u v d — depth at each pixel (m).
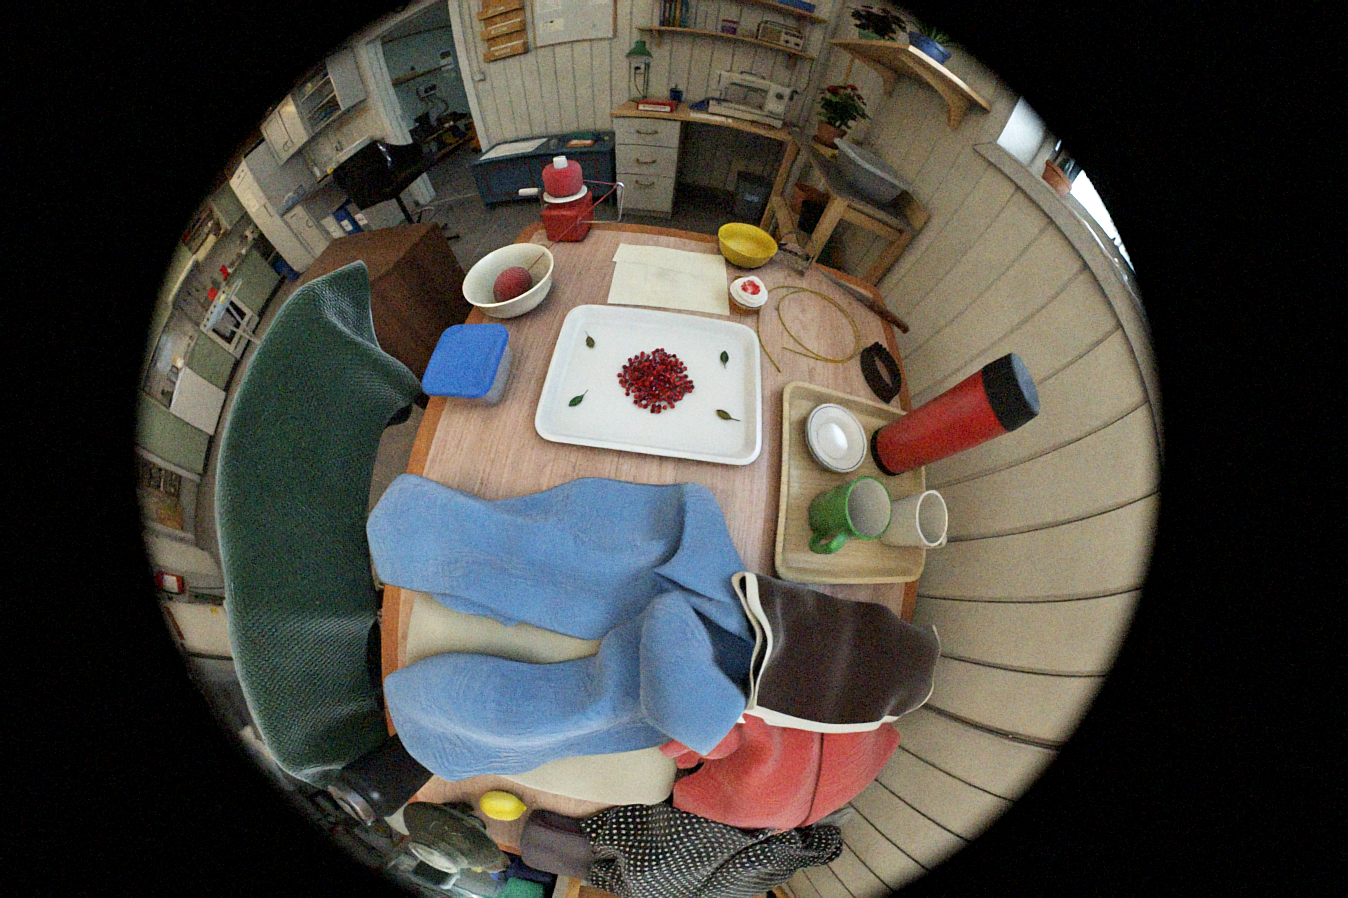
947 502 0.434
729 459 0.394
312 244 1.330
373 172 0.826
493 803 0.195
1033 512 0.217
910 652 0.237
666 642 0.232
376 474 1.080
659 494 0.395
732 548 0.343
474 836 0.128
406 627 0.320
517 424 0.420
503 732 0.173
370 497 1.047
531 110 1.110
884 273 0.662
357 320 0.431
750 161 1.419
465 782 0.233
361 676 0.325
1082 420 0.124
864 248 0.757
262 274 1.197
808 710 0.221
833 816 0.165
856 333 0.504
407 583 0.251
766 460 0.418
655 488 0.398
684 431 0.424
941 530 0.302
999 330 0.299
